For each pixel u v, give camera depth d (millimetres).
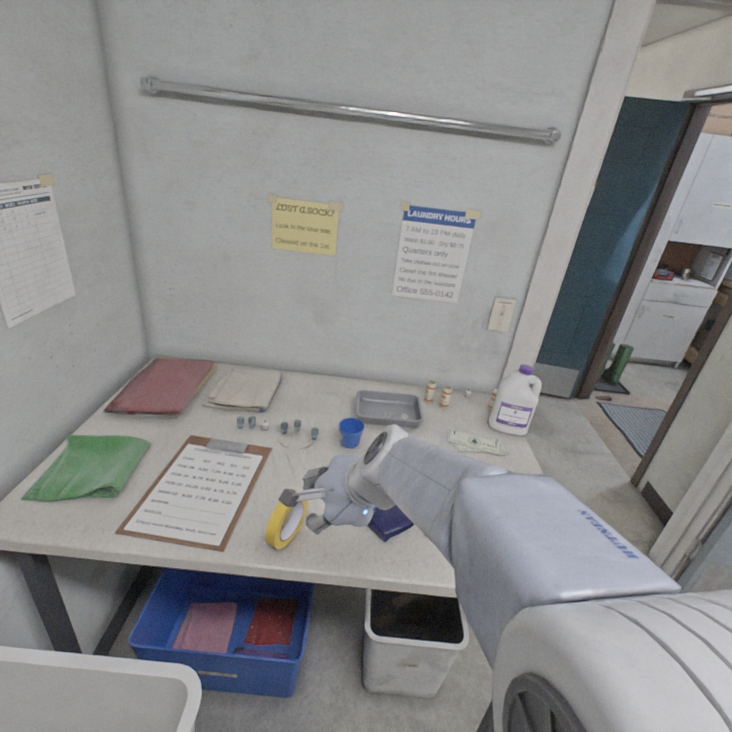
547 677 128
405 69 1071
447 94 1093
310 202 1225
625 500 2383
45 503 884
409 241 1266
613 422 3092
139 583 1601
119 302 1269
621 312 3022
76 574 1209
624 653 114
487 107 1103
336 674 1453
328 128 1138
